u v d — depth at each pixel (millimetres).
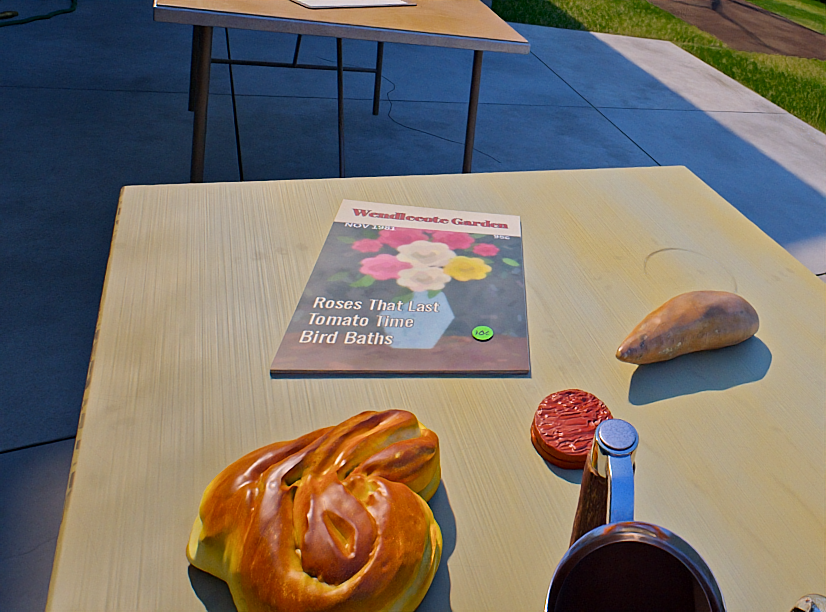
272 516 363
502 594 403
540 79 3987
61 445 1187
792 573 472
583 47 5026
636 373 623
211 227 648
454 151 2749
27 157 1924
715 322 665
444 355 569
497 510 454
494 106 3357
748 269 871
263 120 2536
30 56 2488
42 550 1029
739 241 941
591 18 6015
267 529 357
